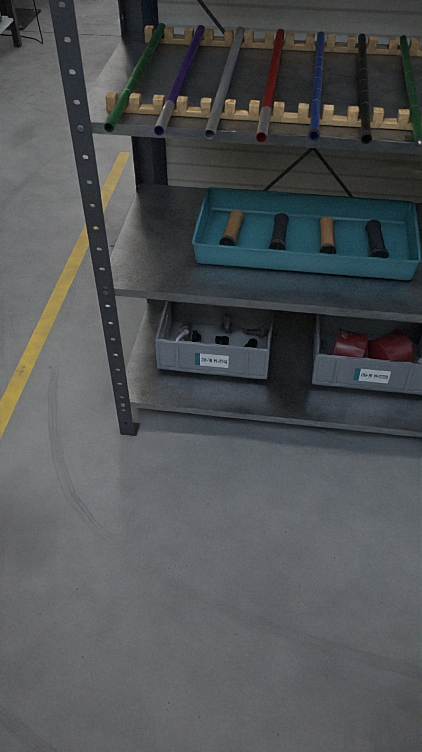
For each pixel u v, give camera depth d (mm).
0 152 2951
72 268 2365
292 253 1459
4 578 1547
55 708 1351
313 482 1732
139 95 1200
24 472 1755
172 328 1916
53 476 1746
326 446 1814
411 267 1450
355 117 1163
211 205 1673
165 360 1783
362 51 1346
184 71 1277
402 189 1775
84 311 2205
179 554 1589
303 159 1751
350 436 1838
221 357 1745
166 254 1553
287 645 1439
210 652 1429
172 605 1501
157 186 1763
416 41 1377
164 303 2017
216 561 1576
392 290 1460
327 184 1794
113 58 1393
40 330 2139
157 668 1406
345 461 1779
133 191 2726
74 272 2349
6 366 2027
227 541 1613
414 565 1569
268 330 1910
